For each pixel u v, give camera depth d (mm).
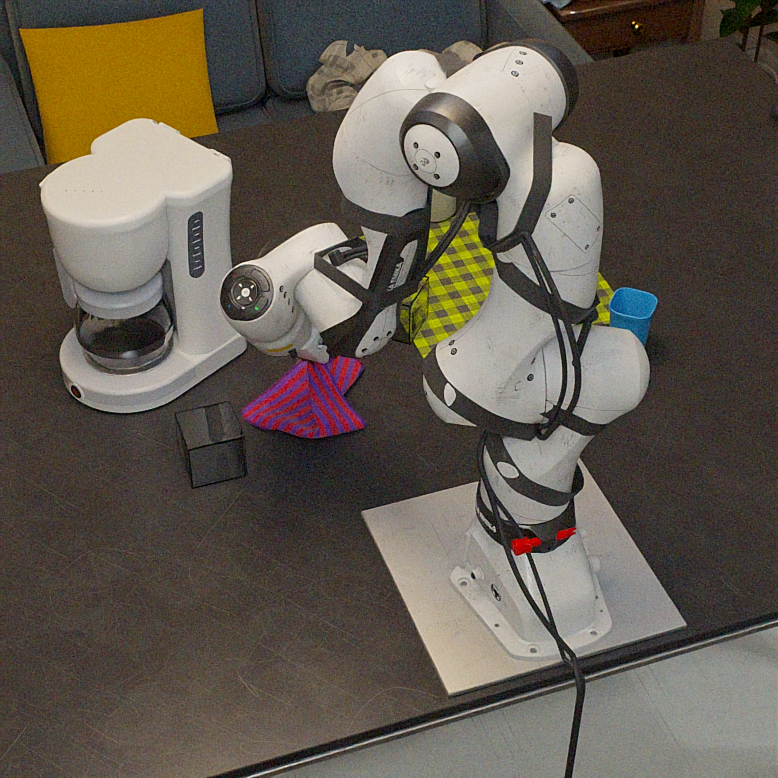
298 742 1786
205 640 1897
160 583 1965
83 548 2009
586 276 1599
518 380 1680
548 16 3582
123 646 1890
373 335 1837
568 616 1856
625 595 1937
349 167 1676
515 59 1554
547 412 1712
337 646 1889
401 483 2095
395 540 2006
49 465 2122
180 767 1761
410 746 2528
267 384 2244
